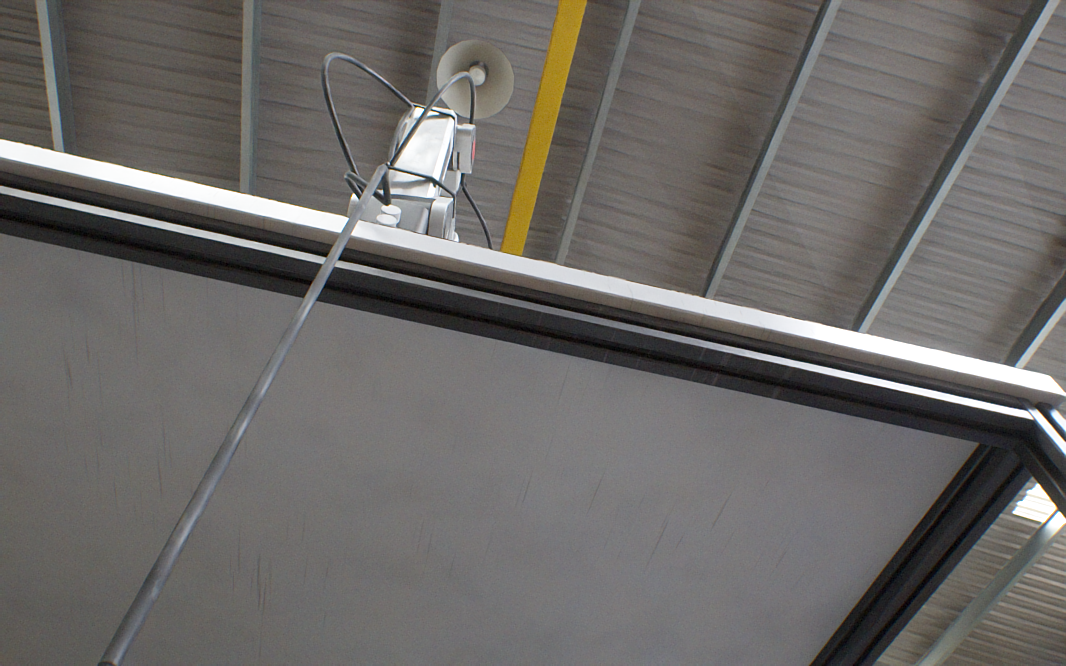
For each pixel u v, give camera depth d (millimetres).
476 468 681
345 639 831
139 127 4996
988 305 5470
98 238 531
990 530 6526
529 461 673
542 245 5823
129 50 4717
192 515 258
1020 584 6800
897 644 7442
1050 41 4547
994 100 4586
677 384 620
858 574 740
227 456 284
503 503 704
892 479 669
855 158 5112
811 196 5276
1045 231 5129
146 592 231
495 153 5335
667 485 683
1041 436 577
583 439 657
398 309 550
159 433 672
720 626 793
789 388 579
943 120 4893
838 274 5564
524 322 554
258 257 531
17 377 642
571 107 5204
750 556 732
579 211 5631
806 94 4932
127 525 741
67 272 582
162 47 4729
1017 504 6354
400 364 619
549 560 746
